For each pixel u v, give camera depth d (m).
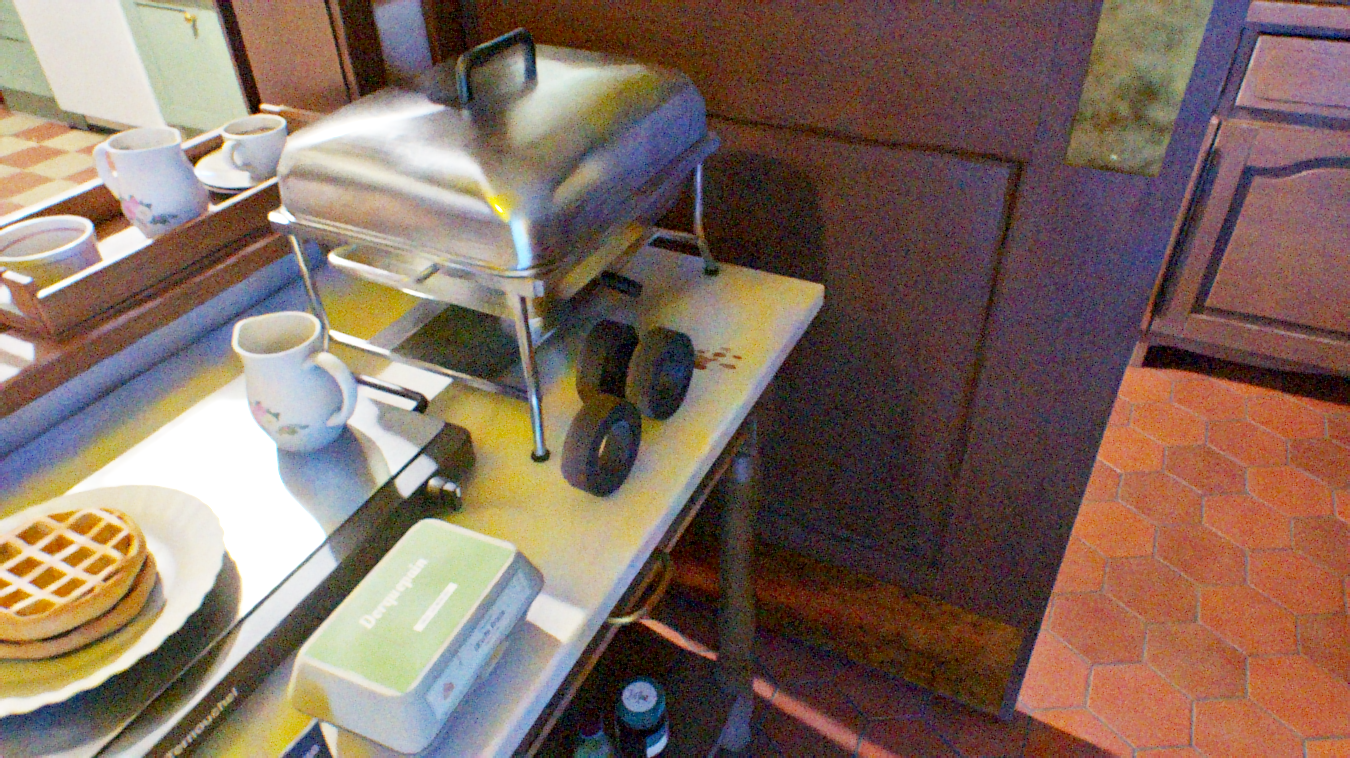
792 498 1.496
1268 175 1.992
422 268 0.759
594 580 0.698
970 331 1.190
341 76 1.078
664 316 1.001
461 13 1.216
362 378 0.854
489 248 0.717
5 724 0.559
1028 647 1.430
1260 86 1.901
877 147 1.113
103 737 0.550
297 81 1.115
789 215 1.214
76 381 0.880
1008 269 1.110
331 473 0.735
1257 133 1.950
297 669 0.563
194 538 0.659
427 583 0.606
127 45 3.344
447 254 0.738
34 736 0.551
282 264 1.066
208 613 0.623
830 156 1.144
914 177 1.109
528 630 0.661
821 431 1.391
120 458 0.755
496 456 0.817
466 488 0.784
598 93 0.821
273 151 1.003
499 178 0.707
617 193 0.796
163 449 0.763
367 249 0.777
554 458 0.813
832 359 1.309
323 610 0.655
